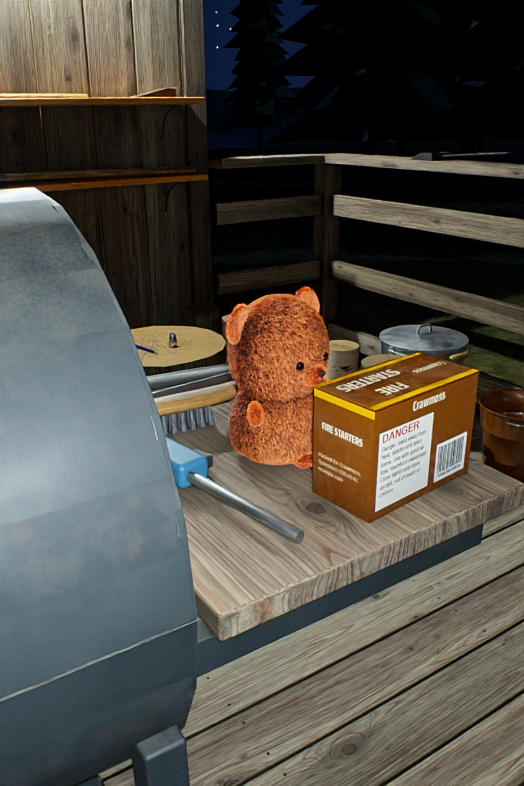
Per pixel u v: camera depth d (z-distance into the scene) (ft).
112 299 1.310
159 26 8.508
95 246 8.936
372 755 4.246
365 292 15.675
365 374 1.898
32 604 1.123
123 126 8.658
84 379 1.213
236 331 1.940
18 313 1.219
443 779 4.072
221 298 15.308
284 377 1.943
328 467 1.863
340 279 10.564
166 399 2.289
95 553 1.177
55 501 1.142
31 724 1.186
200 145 9.235
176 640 1.304
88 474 1.176
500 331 12.758
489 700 4.634
